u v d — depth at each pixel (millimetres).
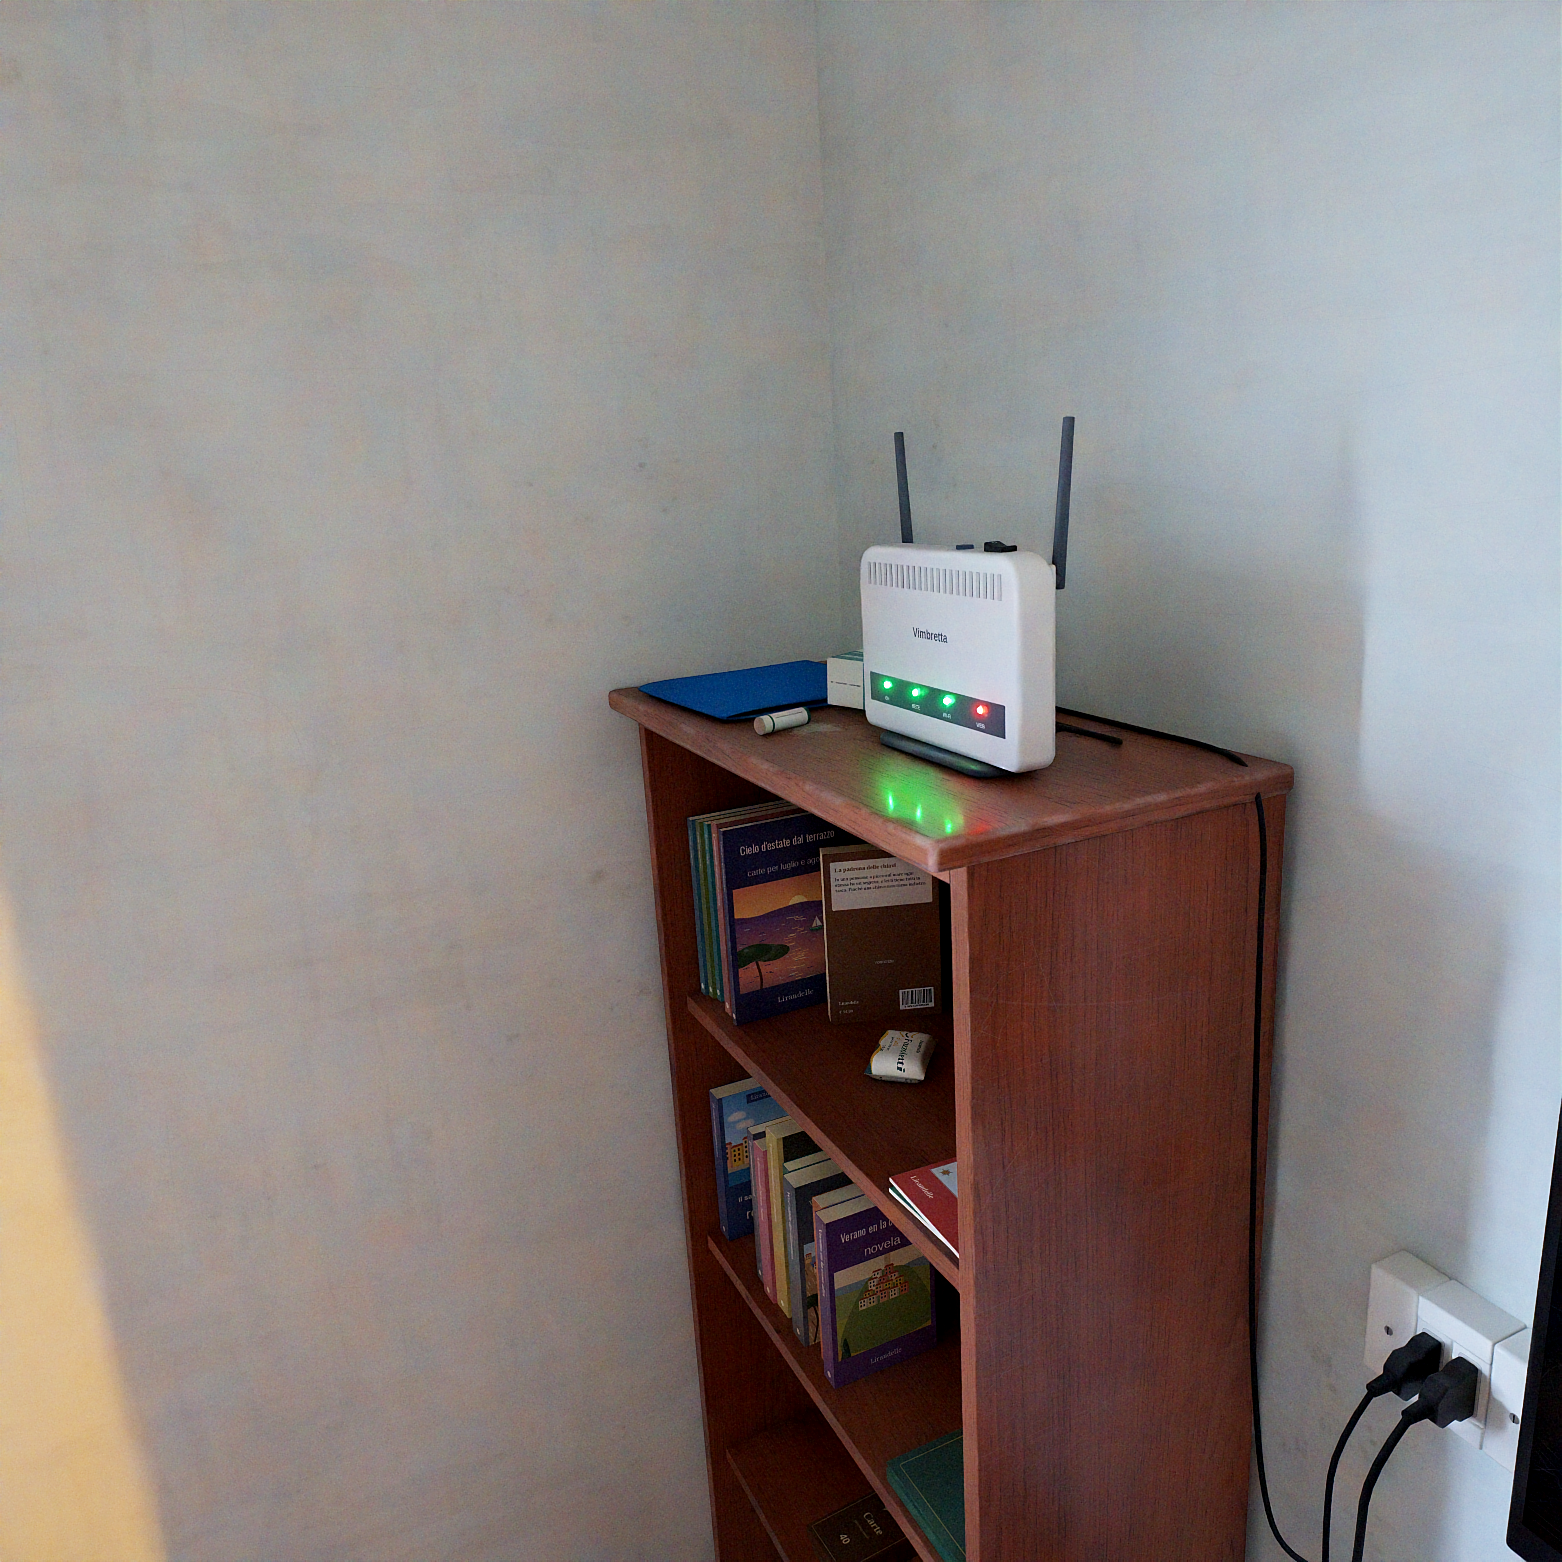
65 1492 1181
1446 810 702
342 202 1045
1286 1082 851
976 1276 760
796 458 1279
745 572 1282
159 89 972
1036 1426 814
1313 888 801
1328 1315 852
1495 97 610
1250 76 741
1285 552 776
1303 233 725
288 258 1037
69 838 1060
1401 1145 770
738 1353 1407
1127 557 910
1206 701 861
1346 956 785
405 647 1148
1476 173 625
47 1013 1083
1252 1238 813
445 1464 1358
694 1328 1391
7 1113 1086
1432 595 687
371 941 1195
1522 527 634
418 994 1227
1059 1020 743
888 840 709
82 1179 1126
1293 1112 850
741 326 1222
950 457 1100
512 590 1180
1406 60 649
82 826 1063
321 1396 1276
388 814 1175
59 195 959
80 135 957
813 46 1192
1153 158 822
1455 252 642
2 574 997
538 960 1275
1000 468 1034
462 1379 1344
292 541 1086
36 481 993
